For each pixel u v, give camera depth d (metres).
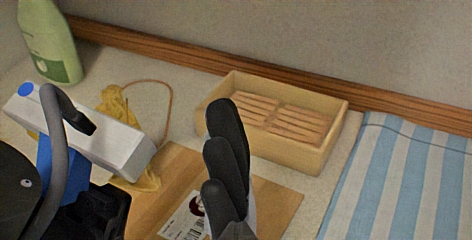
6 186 0.163
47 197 0.185
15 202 0.159
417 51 0.563
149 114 0.647
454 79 0.564
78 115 0.214
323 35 0.609
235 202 0.270
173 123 0.630
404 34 0.557
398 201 0.508
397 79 0.601
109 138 0.226
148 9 0.726
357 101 0.634
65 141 0.189
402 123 0.610
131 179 0.233
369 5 0.553
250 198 0.303
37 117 0.239
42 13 0.625
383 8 0.548
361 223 0.484
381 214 0.494
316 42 0.621
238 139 0.271
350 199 0.511
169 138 0.604
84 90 0.698
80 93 0.692
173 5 0.697
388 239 0.467
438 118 0.592
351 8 0.567
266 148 0.551
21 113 0.241
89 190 0.259
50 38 0.640
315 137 0.563
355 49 0.601
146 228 0.480
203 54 0.712
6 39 0.733
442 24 0.527
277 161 0.556
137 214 0.495
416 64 0.575
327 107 0.605
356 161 0.554
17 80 0.723
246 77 0.643
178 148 0.581
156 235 0.472
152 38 0.744
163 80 0.719
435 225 0.481
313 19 0.601
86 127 0.221
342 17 0.580
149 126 0.625
